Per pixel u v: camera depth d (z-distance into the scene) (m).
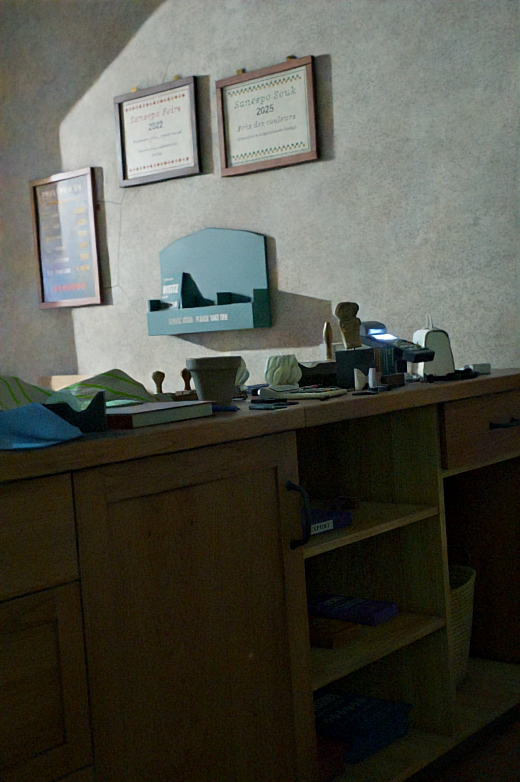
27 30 4.196
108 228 3.983
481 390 2.465
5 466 1.447
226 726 1.824
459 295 3.034
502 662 2.930
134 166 3.847
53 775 1.531
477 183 2.967
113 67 3.894
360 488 2.540
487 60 2.917
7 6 4.266
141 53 3.793
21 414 1.584
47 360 4.289
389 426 2.471
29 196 4.277
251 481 1.887
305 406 1.964
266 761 1.903
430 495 2.413
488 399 2.542
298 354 3.436
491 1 2.895
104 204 3.986
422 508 2.383
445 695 2.432
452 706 2.424
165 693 1.715
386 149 3.153
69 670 1.556
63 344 4.214
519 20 2.847
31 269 4.307
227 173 3.543
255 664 1.886
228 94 3.524
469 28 2.945
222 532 1.826
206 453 1.788
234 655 1.844
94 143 3.995
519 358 2.928
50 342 4.266
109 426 1.741
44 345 4.293
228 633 1.833
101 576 1.606
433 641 2.441
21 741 1.499
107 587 1.615
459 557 2.999
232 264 3.572
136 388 2.056
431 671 2.451
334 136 3.272
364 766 2.302
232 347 3.623
